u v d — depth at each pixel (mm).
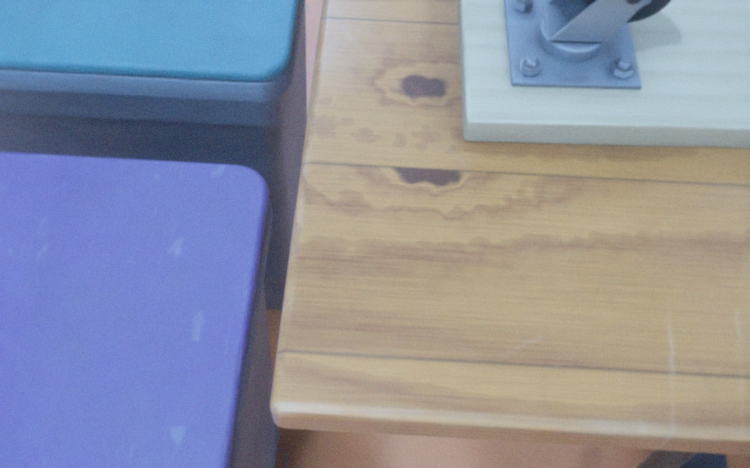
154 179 664
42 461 542
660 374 374
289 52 744
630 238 412
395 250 406
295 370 372
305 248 406
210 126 821
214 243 633
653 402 367
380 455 1116
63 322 596
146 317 599
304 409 364
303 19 985
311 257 404
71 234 636
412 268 401
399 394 367
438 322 386
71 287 611
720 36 463
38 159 673
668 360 378
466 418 363
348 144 441
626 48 453
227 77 733
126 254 627
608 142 441
